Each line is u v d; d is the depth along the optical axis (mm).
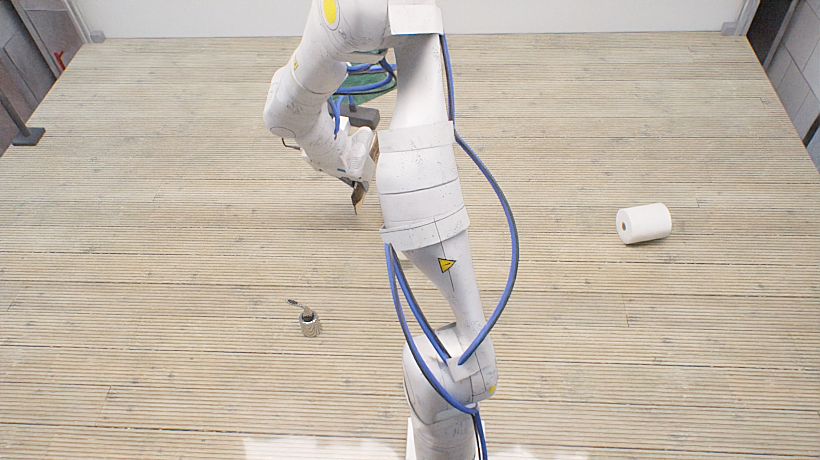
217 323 1147
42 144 1518
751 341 1064
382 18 593
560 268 1188
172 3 1726
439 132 635
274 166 1421
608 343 1076
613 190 1315
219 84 1644
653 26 1688
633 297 1136
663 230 1178
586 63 1618
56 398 1064
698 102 1490
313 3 645
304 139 962
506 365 1059
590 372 1042
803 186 1293
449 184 647
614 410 997
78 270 1249
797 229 1220
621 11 1660
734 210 1260
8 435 1024
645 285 1152
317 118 958
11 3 2034
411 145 631
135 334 1141
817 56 1799
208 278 1218
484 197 1322
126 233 1308
